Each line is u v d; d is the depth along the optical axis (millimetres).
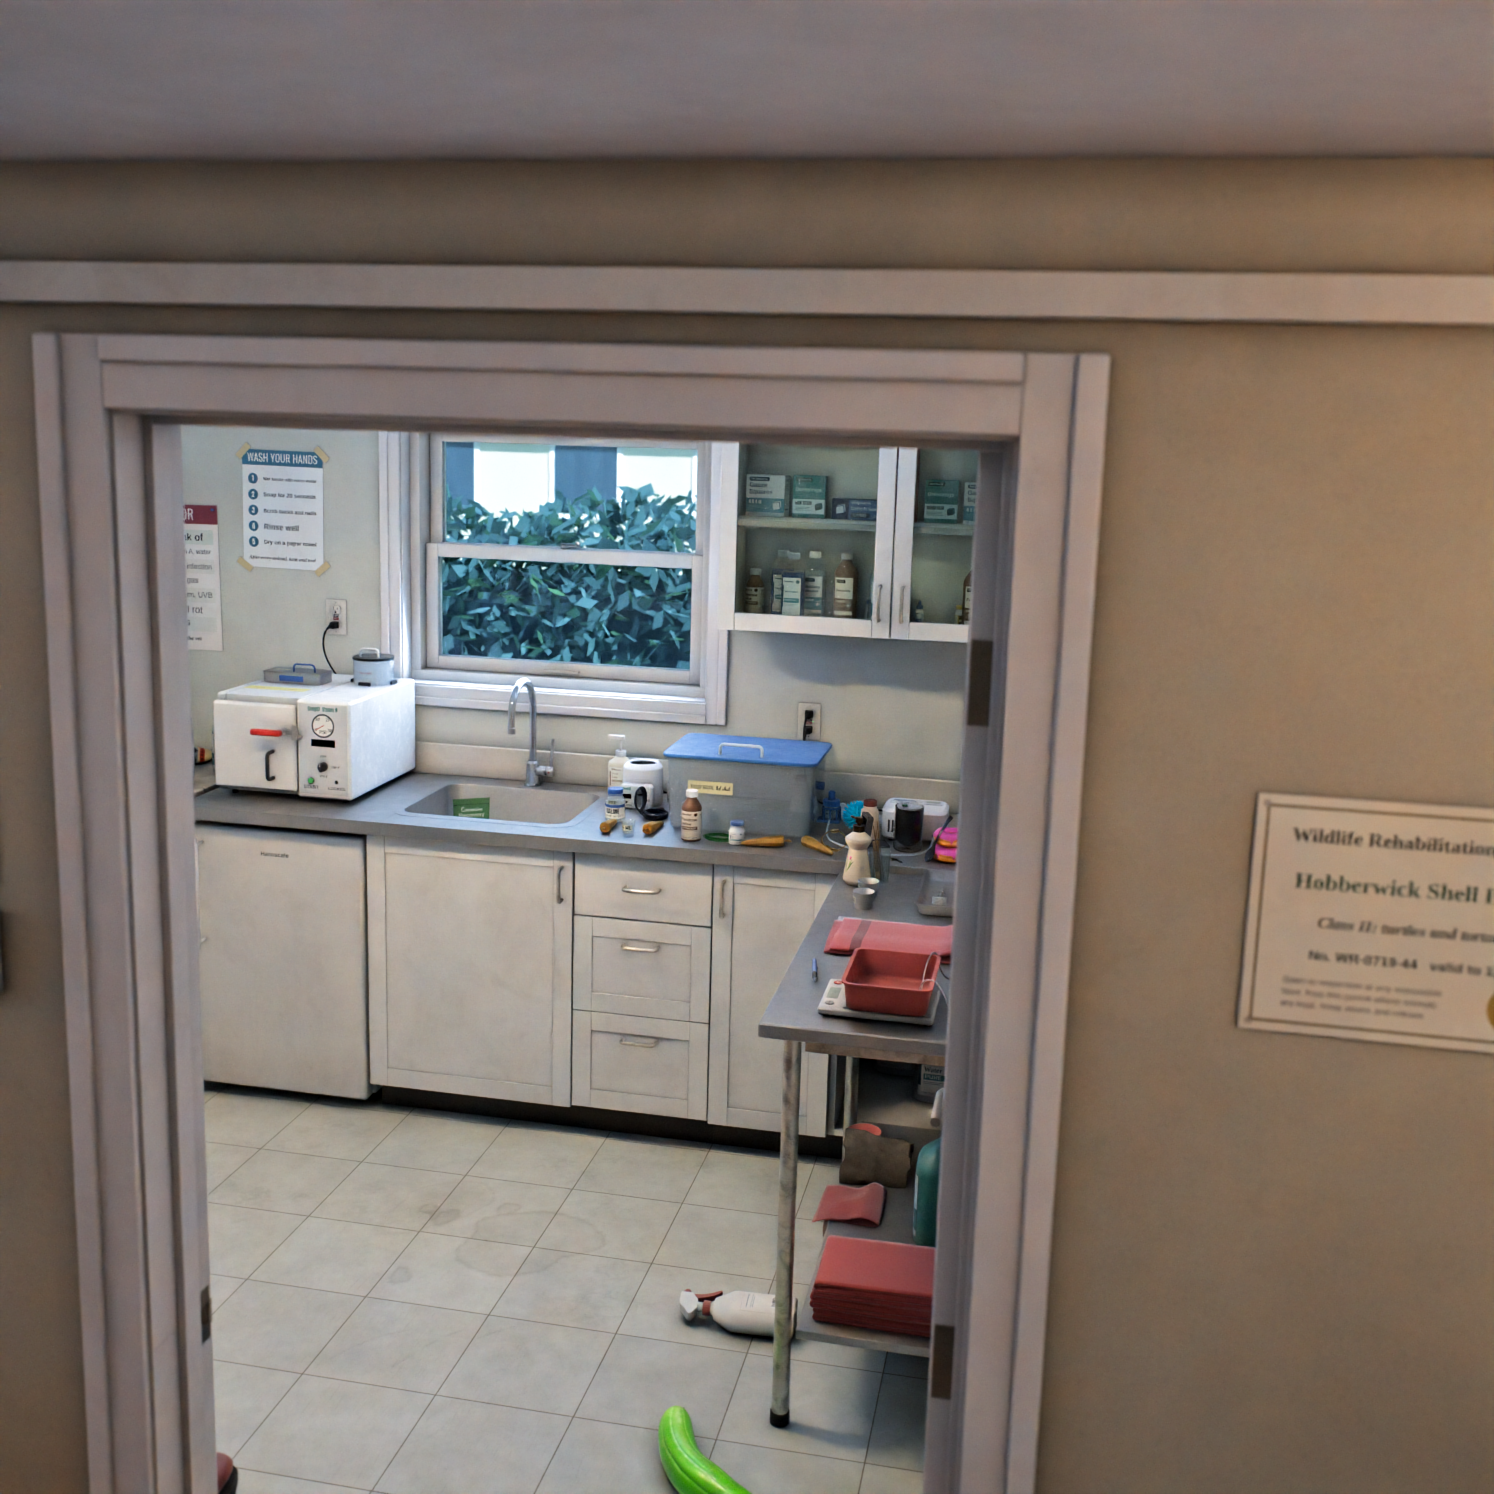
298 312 1526
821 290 1397
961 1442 1582
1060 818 1439
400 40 1003
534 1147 4360
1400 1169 1448
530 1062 4399
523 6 911
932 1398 1724
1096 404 1373
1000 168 1373
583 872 4273
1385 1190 1454
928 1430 1731
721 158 1413
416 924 4400
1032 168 1368
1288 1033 1448
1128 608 1414
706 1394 3275
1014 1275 1530
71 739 1636
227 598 5030
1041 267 1380
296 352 1514
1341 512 1364
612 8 910
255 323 1537
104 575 1604
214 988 4573
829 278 1394
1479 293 1290
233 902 4513
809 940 3481
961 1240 1601
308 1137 4380
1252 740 1411
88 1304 1751
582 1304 3594
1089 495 1387
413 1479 2986
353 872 4419
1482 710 1367
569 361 1461
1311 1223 1473
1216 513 1385
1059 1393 1553
